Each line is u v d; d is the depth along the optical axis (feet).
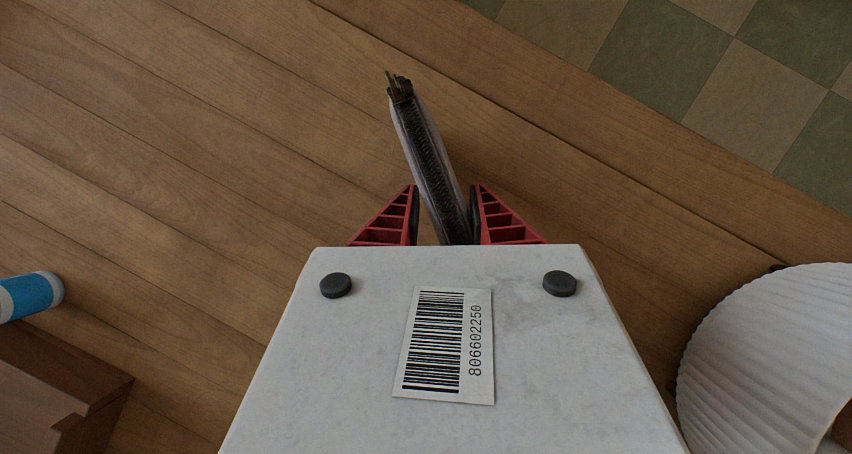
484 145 0.782
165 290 0.864
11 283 0.787
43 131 0.838
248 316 0.859
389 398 0.176
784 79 3.455
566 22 3.514
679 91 3.523
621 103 0.755
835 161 3.509
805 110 3.474
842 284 0.585
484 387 0.177
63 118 0.832
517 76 0.762
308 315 0.222
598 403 0.170
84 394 0.795
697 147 0.756
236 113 0.806
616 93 0.754
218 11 0.784
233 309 0.859
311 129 0.800
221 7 0.782
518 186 0.787
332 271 0.254
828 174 3.526
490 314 0.215
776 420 0.519
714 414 0.625
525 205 0.791
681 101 3.532
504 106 0.774
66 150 0.840
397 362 0.192
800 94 3.461
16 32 0.816
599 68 3.543
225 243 0.842
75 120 0.830
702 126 3.546
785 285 0.646
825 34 3.390
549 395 0.174
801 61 3.428
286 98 0.796
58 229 0.863
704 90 3.508
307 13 0.773
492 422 0.164
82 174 0.844
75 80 0.820
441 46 0.764
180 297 0.864
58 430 0.740
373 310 0.223
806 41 3.407
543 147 0.775
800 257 0.768
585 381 0.179
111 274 0.868
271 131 0.806
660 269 0.789
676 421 0.825
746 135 3.531
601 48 3.521
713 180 0.761
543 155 0.777
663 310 0.798
